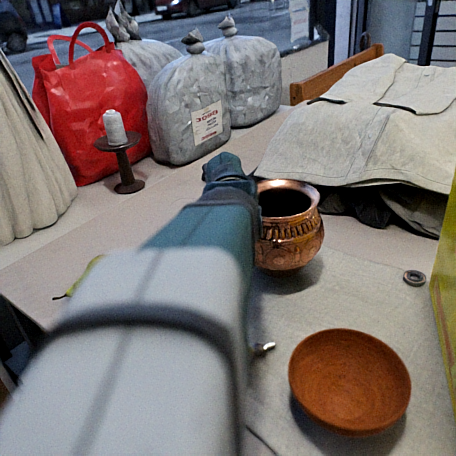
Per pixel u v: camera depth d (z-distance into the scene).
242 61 1.211
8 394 0.930
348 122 0.731
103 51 1.037
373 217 0.705
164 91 0.993
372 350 0.439
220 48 1.210
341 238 0.689
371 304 0.550
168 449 0.101
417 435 0.395
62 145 0.985
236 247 0.226
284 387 0.453
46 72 0.938
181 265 0.167
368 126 0.706
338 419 0.406
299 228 0.532
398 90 0.863
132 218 0.819
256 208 0.396
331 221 0.737
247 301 0.254
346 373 0.448
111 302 0.149
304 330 0.522
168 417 0.109
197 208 0.328
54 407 0.115
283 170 0.781
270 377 0.466
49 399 0.117
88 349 0.133
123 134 0.932
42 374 0.126
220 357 0.132
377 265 0.617
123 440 0.104
